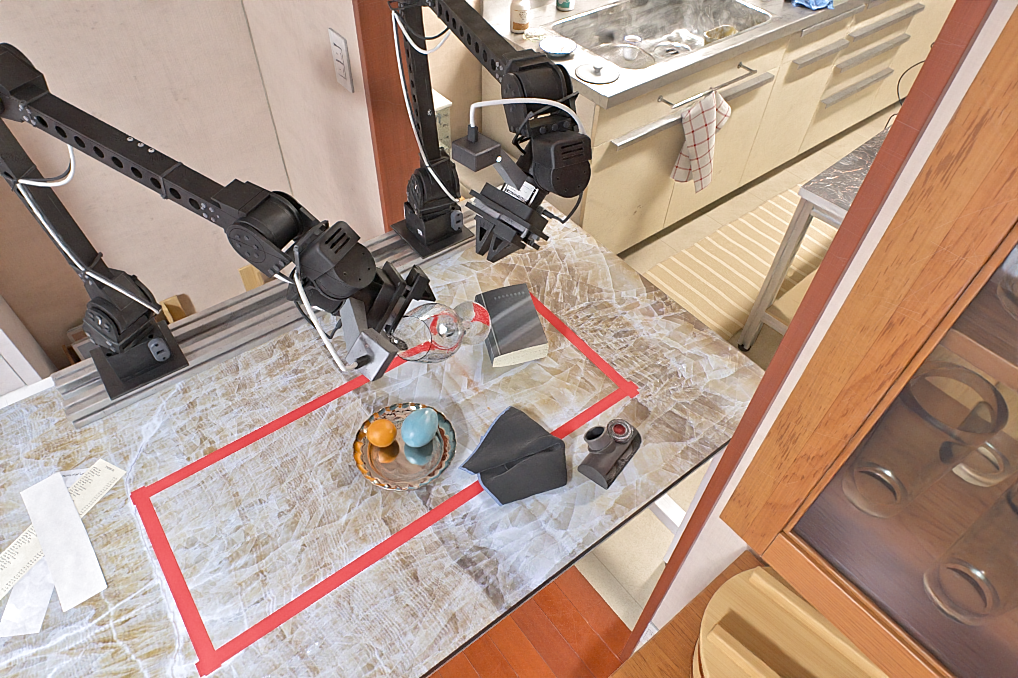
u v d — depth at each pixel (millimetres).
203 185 764
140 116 1796
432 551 1028
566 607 1792
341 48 1399
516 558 1024
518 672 1679
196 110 1880
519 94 794
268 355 1286
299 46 1603
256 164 2099
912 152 577
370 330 725
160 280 2136
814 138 3172
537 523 1065
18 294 1880
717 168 2738
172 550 1018
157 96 1792
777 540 515
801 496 470
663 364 1298
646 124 2231
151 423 1173
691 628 932
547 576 1007
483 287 1431
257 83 1943
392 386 1243
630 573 1860
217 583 986
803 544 499
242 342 1270
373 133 1456
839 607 492
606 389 1252
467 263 1482
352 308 768
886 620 464
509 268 1475
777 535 513
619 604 1801
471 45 920
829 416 416
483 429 1184
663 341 1339
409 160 1556
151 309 1099
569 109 767
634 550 1906
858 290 359
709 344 1337
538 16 2347
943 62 518
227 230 745
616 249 2619
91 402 1151
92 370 1199
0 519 1044
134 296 1058
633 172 2357
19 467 1107
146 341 1154
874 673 765
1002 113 269
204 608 961
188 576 992
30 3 1502
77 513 1053
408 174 1580
